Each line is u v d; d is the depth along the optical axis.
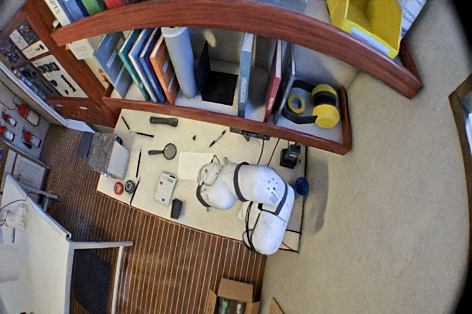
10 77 0.882
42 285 0.643
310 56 0.516
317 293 0.540
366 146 0.428
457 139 0.115
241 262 1.522
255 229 0.451
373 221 0.348
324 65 0.524
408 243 0.212
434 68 0.159
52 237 0.747
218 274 1.497
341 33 0.211
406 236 0.223
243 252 1.547
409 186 0.240
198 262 1.532
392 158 0.308
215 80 0.612
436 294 0.103
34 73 0.637
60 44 0.317
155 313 1.384
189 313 1.391
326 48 0.245
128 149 1.014
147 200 0.924
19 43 0.402
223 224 0.881
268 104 0.477
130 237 1.600
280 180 0.419
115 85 0.542
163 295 1.441
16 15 0.255
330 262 0.517
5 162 1.004
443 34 0.114
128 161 0.992
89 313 1.327
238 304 1.359
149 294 1.440
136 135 1.038
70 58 0.620
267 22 0.243
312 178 0.843
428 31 0.155
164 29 0.368
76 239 1.577
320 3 0.286
